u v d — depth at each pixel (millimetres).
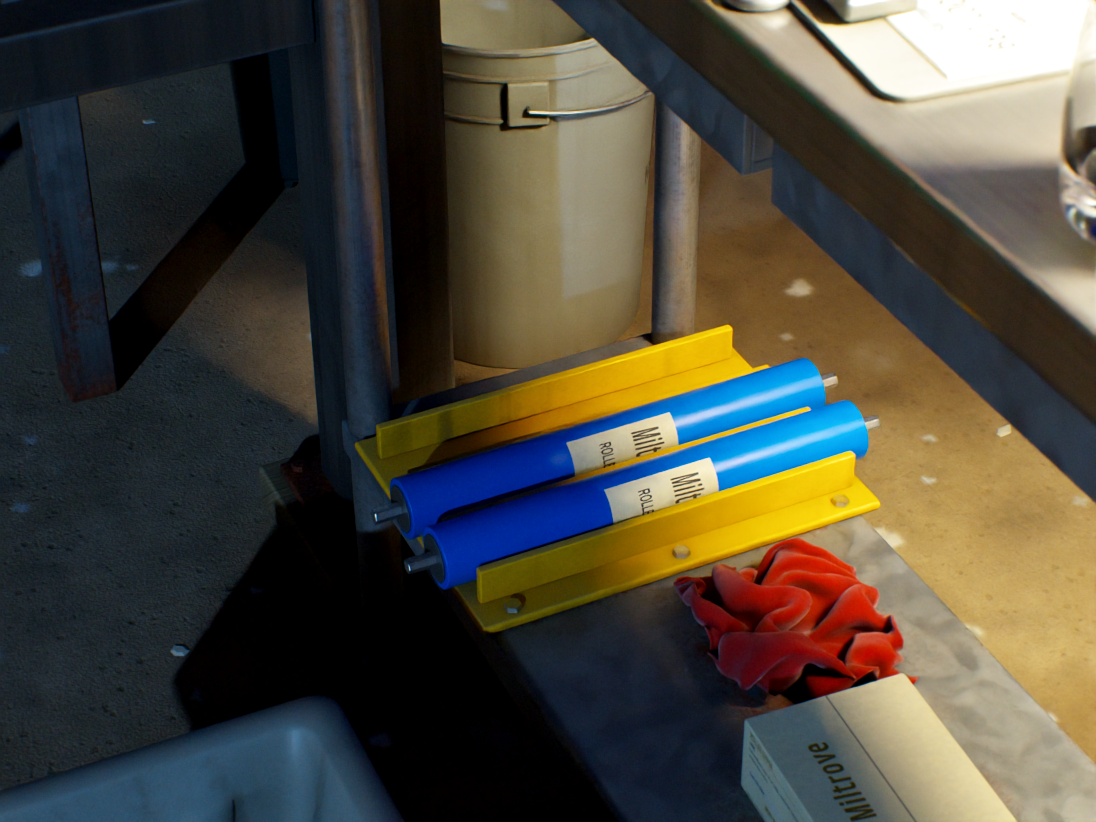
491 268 2294
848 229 1173
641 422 1804
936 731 1515
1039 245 880
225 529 2164
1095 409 843
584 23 1407
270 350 2402
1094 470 1024
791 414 1838
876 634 1641
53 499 2203
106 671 2007
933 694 1632
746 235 2575
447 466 1759
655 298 1960
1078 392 851
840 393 2330
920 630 1687
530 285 2305
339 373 2003
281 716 1487
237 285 2504
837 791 1472
